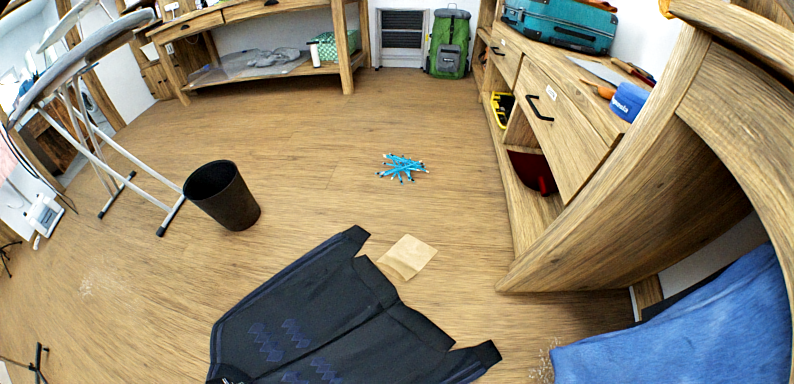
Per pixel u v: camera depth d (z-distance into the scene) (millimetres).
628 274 586
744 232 284
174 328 601
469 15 1348
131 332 545
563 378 340
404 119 1400
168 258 786
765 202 71
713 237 373
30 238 647
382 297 734
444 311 709
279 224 918
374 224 924
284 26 1691
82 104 467
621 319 634
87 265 692
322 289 746
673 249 436
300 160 1165
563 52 666
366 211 964
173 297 680
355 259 817
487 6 1421
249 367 552
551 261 514
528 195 892
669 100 176
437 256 838
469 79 1849
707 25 74
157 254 793
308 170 1117
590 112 397
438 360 598
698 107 137
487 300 729
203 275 755
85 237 799
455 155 1186
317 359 593
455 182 1067
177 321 621
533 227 797
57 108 832
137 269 733
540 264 532
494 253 842
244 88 1855
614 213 339
